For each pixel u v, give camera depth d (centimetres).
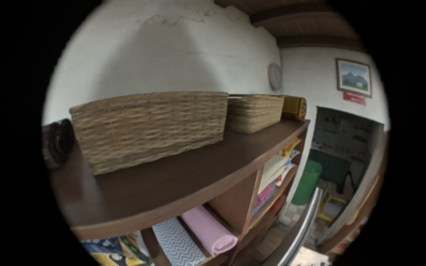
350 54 47.3
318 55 79.5
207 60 59.5
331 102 84.2
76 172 12.6
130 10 24.5
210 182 16.6
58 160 9.8
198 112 24.7
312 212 39.8
